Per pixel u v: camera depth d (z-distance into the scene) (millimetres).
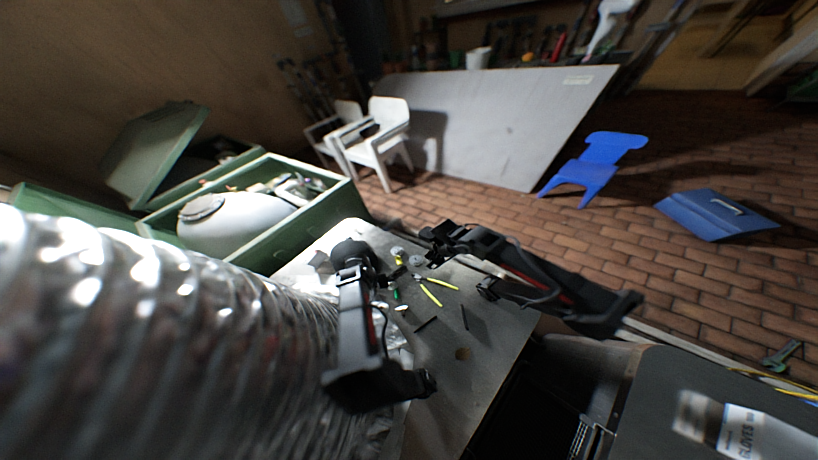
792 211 1235
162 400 177
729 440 389
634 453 416
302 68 2526
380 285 619
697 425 424
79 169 1779
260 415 262
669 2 1799
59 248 197
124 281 208
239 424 234
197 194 1383
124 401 161
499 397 926
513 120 1549
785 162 1457
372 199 2037
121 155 1389
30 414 125
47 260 178
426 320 653
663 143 1801
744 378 454
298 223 1049
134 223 1370
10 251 162
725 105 1978
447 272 746
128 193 1375
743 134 1699
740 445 374
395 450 480
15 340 137
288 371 318
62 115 1585
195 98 2031
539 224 1498
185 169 1656
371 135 2414
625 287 1134
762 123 1739
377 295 737
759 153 1547
